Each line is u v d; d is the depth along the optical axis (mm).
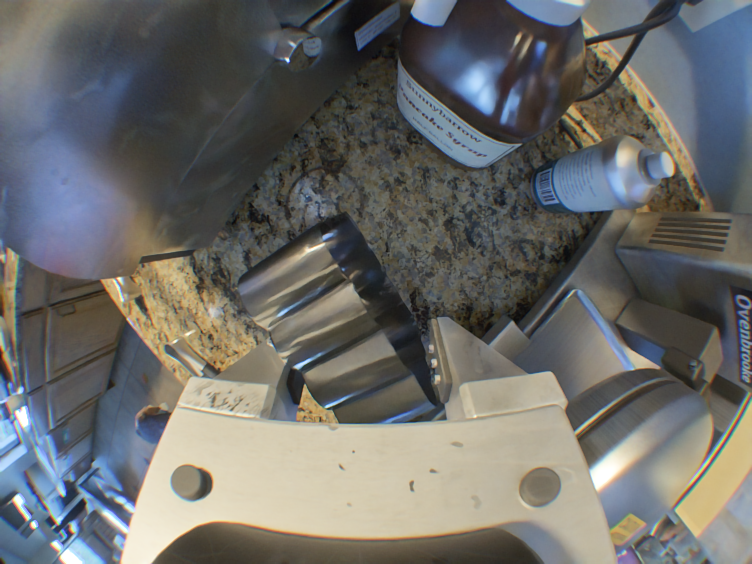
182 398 57
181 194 170
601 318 264
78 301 748
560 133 282
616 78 166
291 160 301
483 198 299
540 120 150
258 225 312
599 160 165
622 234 260
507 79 131
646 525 110
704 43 57
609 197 170
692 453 97
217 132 157
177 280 326
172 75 90
